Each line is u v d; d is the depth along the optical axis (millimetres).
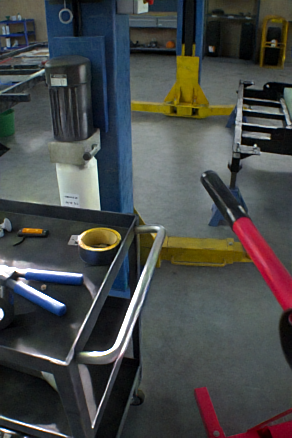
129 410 1449
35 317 776
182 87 4383
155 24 7879
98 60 1356
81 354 662
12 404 926
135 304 747
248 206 2772
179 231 2508
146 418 1419
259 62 7911
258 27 7875
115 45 1353
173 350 1708
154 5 8099
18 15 8651
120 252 905
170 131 4073
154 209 2737
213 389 1528
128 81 1579
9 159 3508
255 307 1928
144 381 1567
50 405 930
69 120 1339
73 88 1280
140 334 1275
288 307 454
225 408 1450
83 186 1491
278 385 1530
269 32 7214
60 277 855
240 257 2136
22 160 3480
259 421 1394
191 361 1654
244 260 2148
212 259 2151
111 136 1556
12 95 3470
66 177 1467
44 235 1010
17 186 3046
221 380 1565
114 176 1656
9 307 719
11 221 1084
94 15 1299
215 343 1738
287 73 7026
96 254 899
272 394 1495
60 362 634
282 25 7626
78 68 1247
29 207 1100
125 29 1435
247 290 2037
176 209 2736
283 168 3326
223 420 1405
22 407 920
